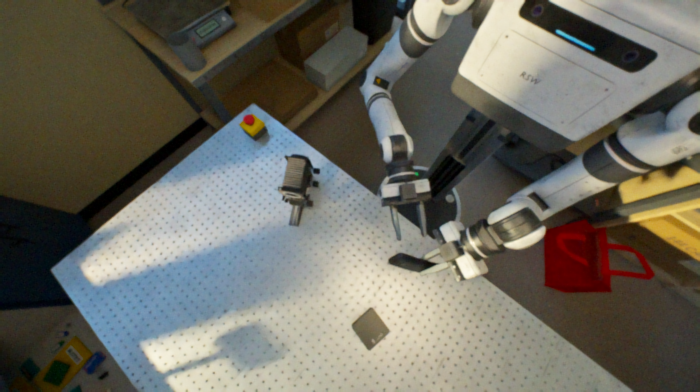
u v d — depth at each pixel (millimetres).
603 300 1436
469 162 942
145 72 1323
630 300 1437
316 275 723
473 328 676
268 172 844
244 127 845
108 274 719
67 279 711
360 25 1804
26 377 916
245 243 755
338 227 776
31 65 985
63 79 1086
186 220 779
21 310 821
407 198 489
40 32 950
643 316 1406
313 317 683
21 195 1222
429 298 703
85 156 1345
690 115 323
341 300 699
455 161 1054
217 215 786
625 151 402
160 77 1397
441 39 2225
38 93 1051
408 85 2021
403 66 598
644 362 1322
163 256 738
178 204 798
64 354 940
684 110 326
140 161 1616
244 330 669
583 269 1259
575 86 375
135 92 1345
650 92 326
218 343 657
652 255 1377
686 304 1430
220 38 925
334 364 643
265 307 690
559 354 655
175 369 634
